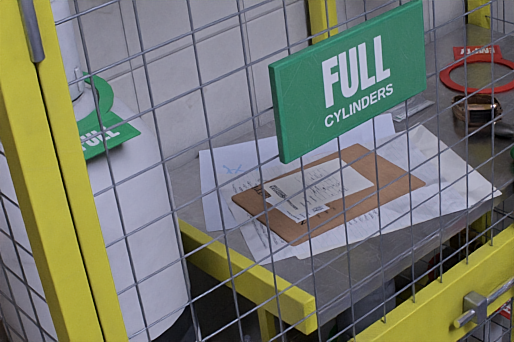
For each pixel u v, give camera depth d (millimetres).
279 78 855
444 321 1175
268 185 1290
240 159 1370
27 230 756
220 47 1375
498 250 1207
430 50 1626
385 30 927
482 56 1576
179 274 1103
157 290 1062
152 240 1036
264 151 1382
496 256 1209
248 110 1450
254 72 1434
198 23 1335
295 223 1203
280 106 867
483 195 1216
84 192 757
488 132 1357
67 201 754
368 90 938
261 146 1395
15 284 1017
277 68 849
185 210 1269
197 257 1176
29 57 681
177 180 1340
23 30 671
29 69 684
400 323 1110
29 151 706
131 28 1264
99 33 1234
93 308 795
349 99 924
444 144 1330
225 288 1540
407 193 1239
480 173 1264
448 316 1177
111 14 1237
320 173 1301
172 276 1084
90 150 939
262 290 1086
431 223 1177
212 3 1340
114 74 1270
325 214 1213
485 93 1459
